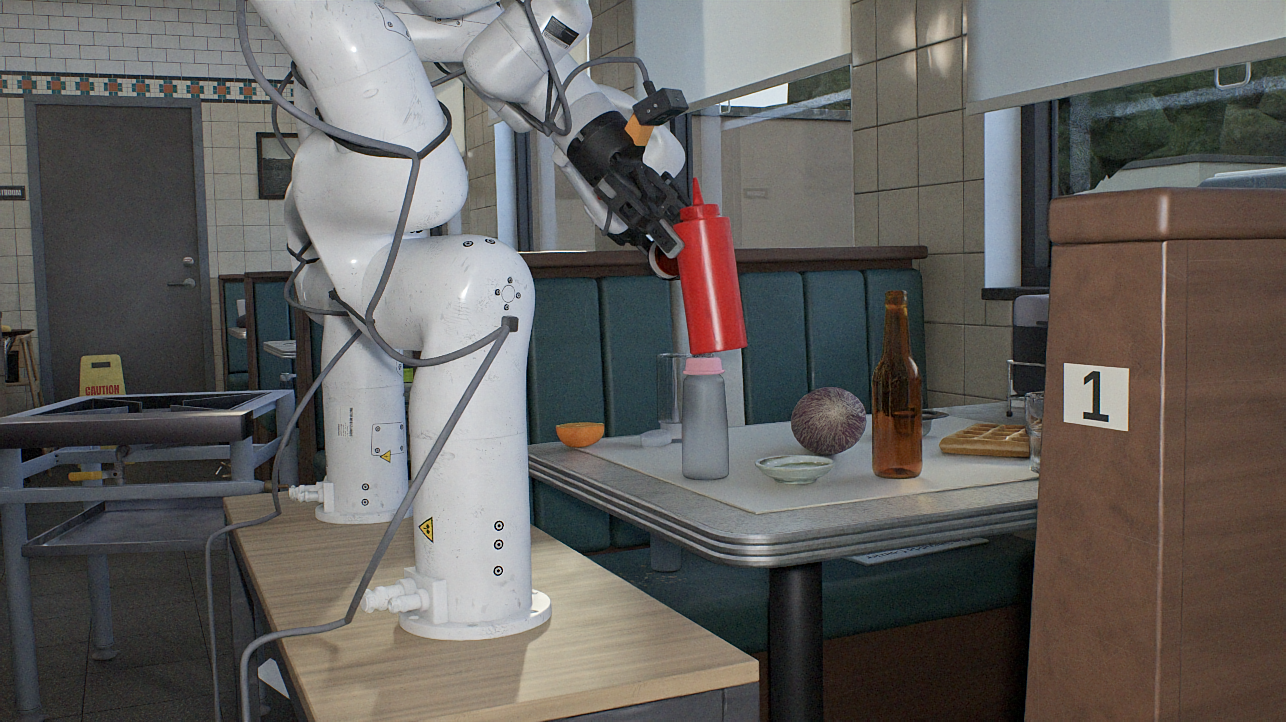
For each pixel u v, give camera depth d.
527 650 0.867
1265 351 0.668
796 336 2.433
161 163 6.744
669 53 3.708
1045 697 0.731
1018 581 2.163
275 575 1.104
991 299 2.407
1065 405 0.701
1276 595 0.686
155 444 2.784
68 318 6.593
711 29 3.442
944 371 2.584
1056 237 0.702
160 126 6.728
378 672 0.826
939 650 2.160
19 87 6.403
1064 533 0.708
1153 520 0.645
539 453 1.672
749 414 2.393
